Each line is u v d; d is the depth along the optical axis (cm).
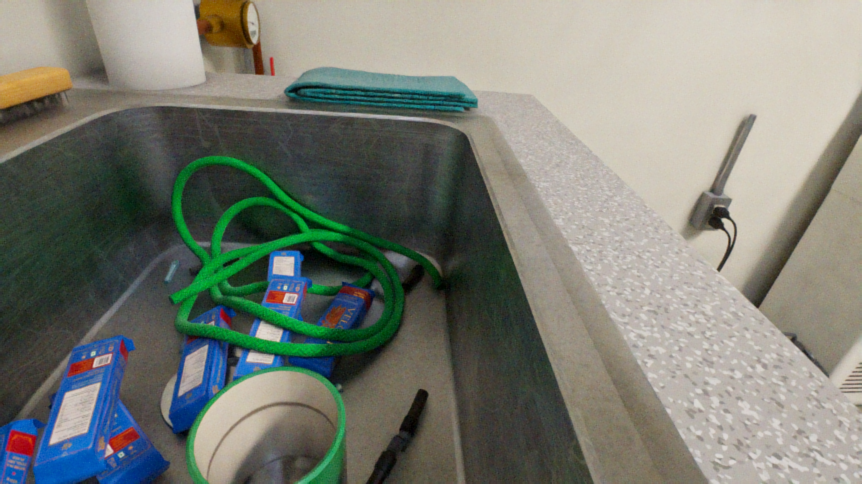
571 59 109.7
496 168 36.4
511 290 24.7
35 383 33.2
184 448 30.7
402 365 39.1
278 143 48.0
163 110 45.5
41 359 33.9
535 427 19.2
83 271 38.5
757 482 14.2
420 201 52.1
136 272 46.1
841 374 122.4
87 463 25.1
